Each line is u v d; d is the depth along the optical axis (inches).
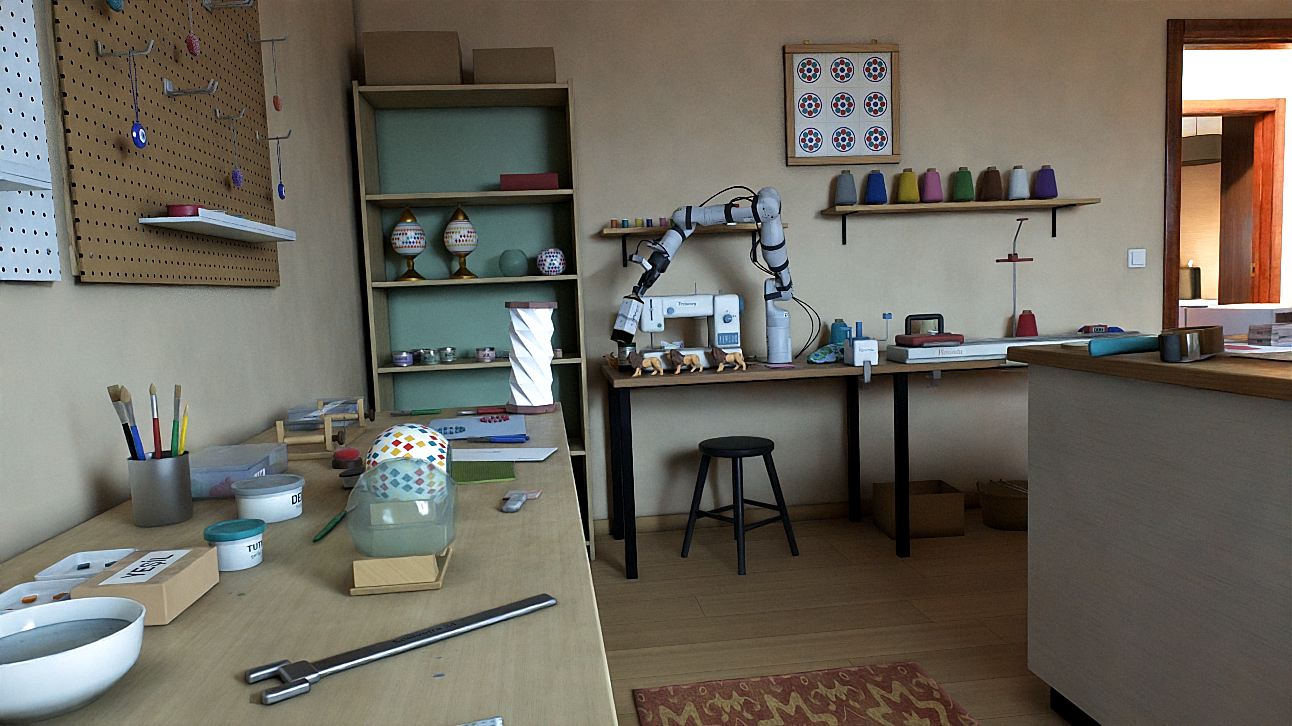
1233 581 57.15
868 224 145.61
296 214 95.52
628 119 139.44
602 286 141.34
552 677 25.91
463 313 138.04
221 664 27.83
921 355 122.23
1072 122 148.20
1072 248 150.23
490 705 24.31
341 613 31.93
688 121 140.59
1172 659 63.22
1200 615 60.24
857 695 85.03
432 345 137.92
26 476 43.86
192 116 65.52
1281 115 224.02
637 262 121.09
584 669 26.37
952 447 150.91
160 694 25.85
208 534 37.23
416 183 135.43
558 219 138.47
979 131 146.42
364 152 123.91
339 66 120.97
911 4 143.14
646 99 139.49
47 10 47.71
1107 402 69.05
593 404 142.89
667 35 138.98
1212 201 417.22
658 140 140.30
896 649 95.62
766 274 144.34
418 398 138.41
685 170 141.23
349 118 125.81
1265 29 150.20
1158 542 64.05
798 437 147.49
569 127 127.11
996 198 142.89
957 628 100.62
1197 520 60.06
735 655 95.79
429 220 136.16
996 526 138.77
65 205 48.70
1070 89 147.63
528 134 136.75
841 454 148.66
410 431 44.05
